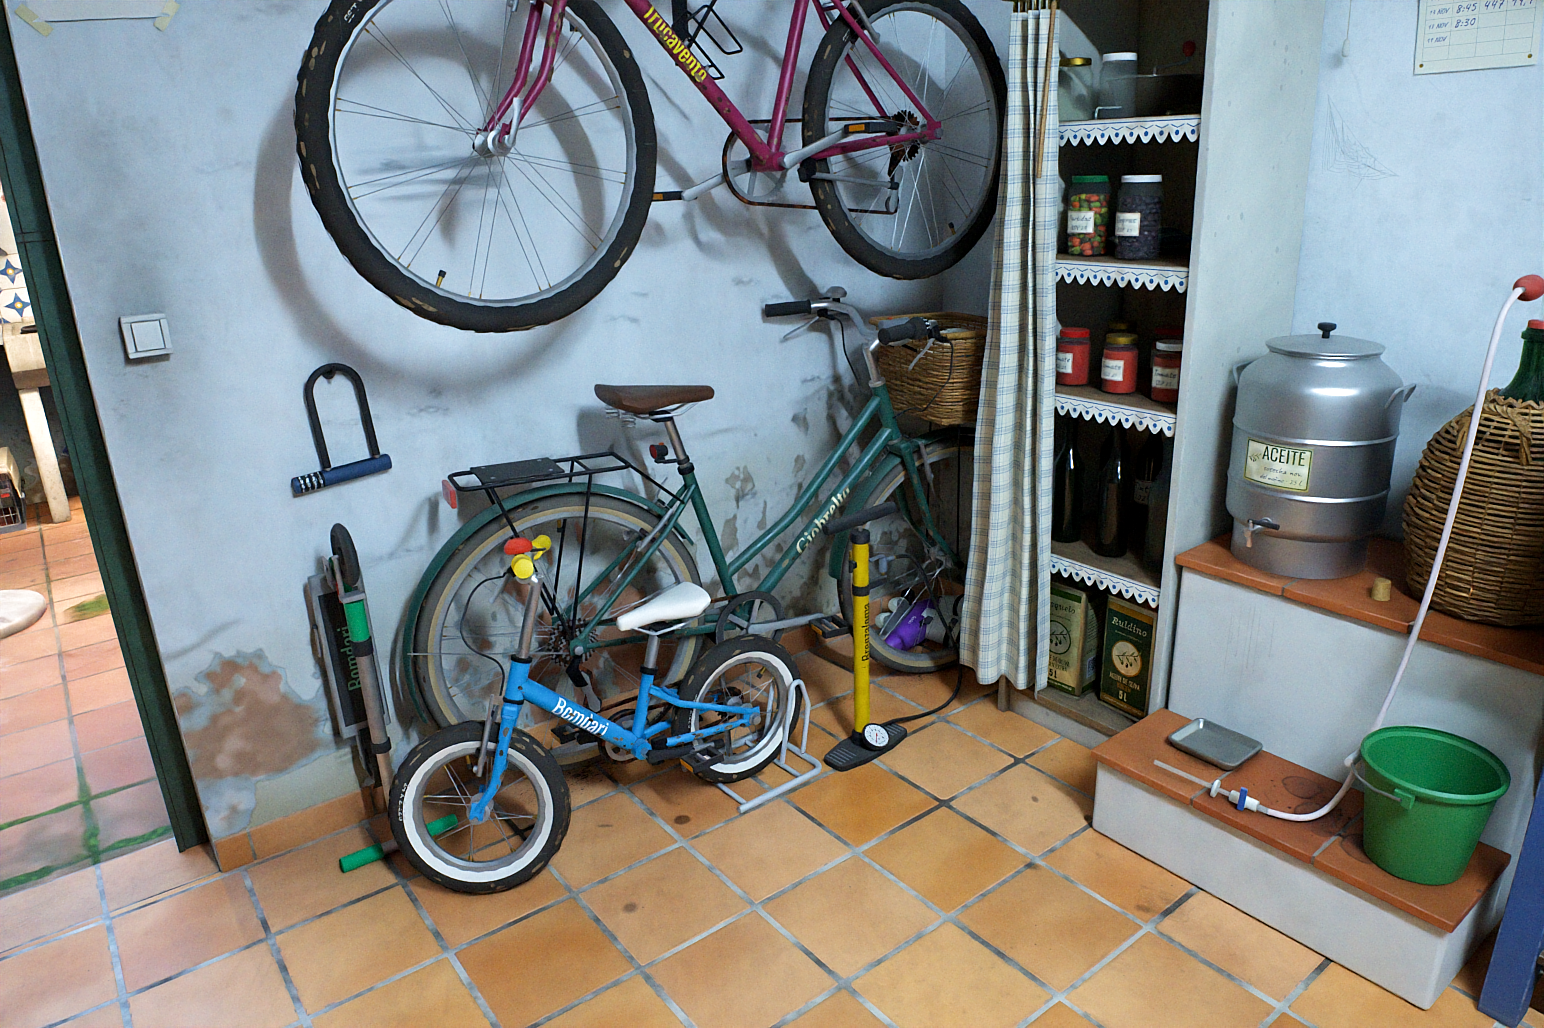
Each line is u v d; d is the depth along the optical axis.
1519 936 1.534
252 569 1.995
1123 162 2.363
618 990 1.755
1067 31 2.143
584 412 2.365
